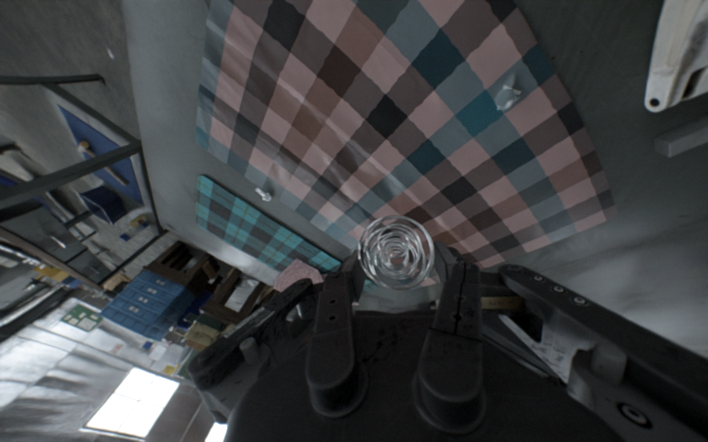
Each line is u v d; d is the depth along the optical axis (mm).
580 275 1140
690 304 1098
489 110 191
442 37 161
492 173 237
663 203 205
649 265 954
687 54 114
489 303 72
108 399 4922
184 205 453
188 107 263
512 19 140
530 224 276
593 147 187
